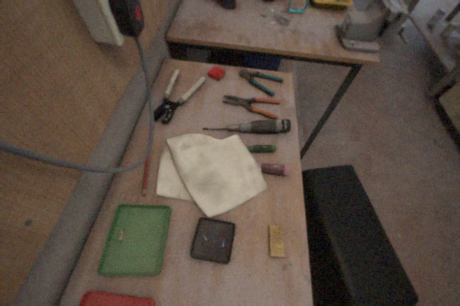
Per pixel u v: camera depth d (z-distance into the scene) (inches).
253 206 18.62
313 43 29.54
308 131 64.66
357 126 67.31
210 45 28.40
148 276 15.29
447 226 51.98
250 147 21.19
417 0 87.59
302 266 16.37
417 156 62.77
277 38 29.51
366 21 27.87
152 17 20.08
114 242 16.22
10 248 9.08
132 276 15.22
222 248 16.57
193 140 20.70
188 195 18.61
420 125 69.68
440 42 83.20
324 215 30.91
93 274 15.12
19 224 9.33
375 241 29.40
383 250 28.85
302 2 36.00
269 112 23.97
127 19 11.83
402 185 57.14
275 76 27.30
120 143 19.95
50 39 9.88
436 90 74.40
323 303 31.44
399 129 68.04
